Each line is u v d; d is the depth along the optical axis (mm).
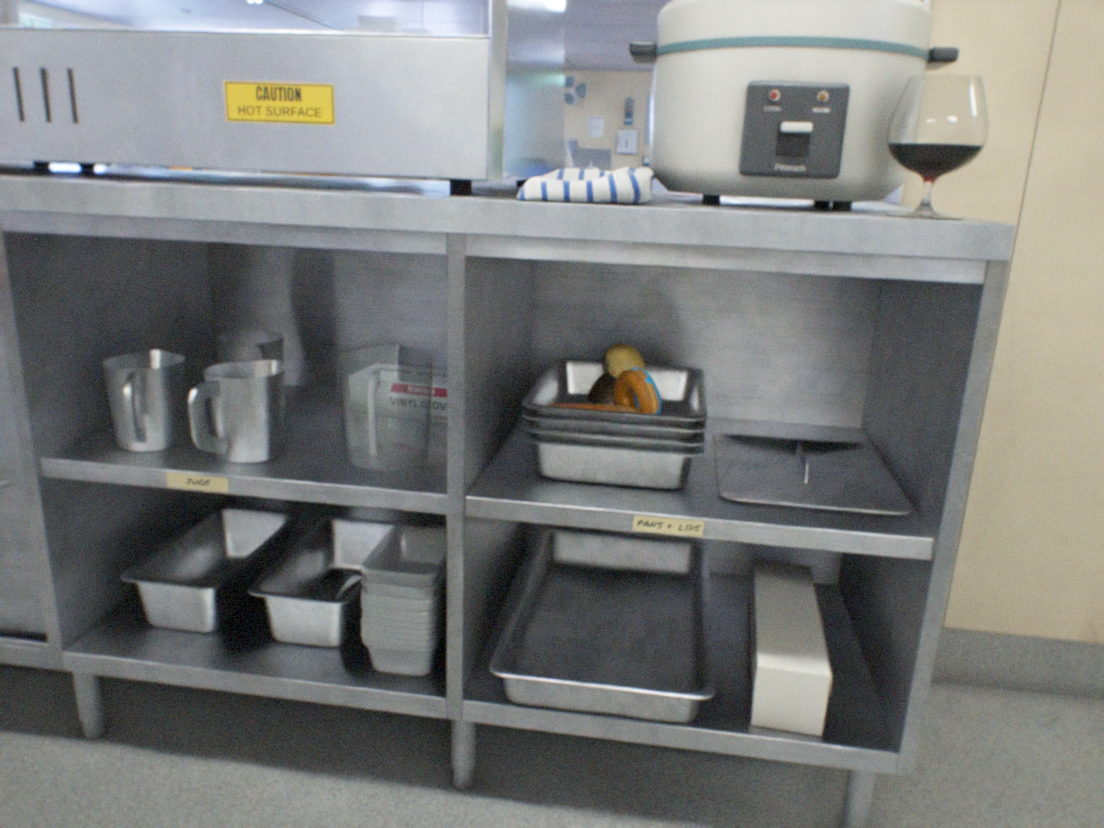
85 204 1115
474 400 1210
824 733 1242
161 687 1612
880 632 1352
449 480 1186
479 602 1355
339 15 8829
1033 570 1642
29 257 1233
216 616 1426
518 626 1397
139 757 1425
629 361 1428
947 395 1116
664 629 1502
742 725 1252
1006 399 1562
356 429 1477
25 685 1602
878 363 1504
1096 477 1577
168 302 1578
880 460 1423
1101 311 1497
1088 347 1517
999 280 1012
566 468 1259
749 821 1338
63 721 1507
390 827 1298
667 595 1621
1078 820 1368
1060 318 1510
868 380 1570
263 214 1085
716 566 1722
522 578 1668
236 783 1375
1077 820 1367
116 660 1356
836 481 1313
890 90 1053
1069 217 1463
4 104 1178
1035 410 1560
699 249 1051
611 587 1644
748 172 1051
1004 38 1403
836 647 1469
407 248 1104
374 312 1677
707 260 1054
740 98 1054
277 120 1130
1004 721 1611
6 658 1387
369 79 1098
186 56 1124
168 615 1425
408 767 1427
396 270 1647
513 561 1646
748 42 1033
